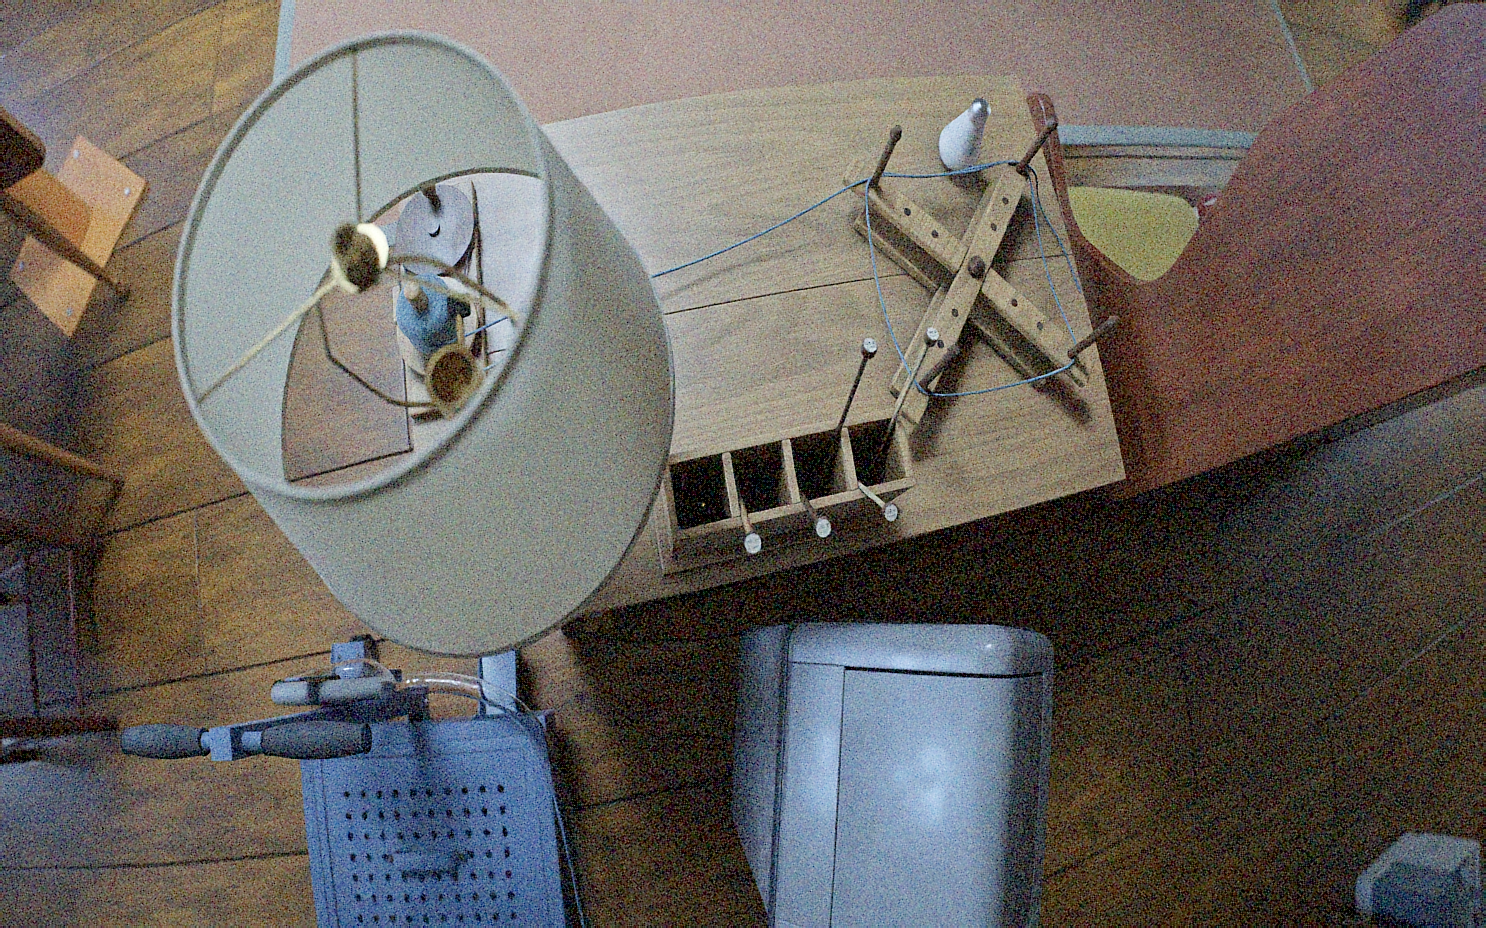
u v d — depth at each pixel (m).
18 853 1.201
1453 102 0.343
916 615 1.525
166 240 1.471
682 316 0.812
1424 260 0.406
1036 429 0.837
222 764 1.324
